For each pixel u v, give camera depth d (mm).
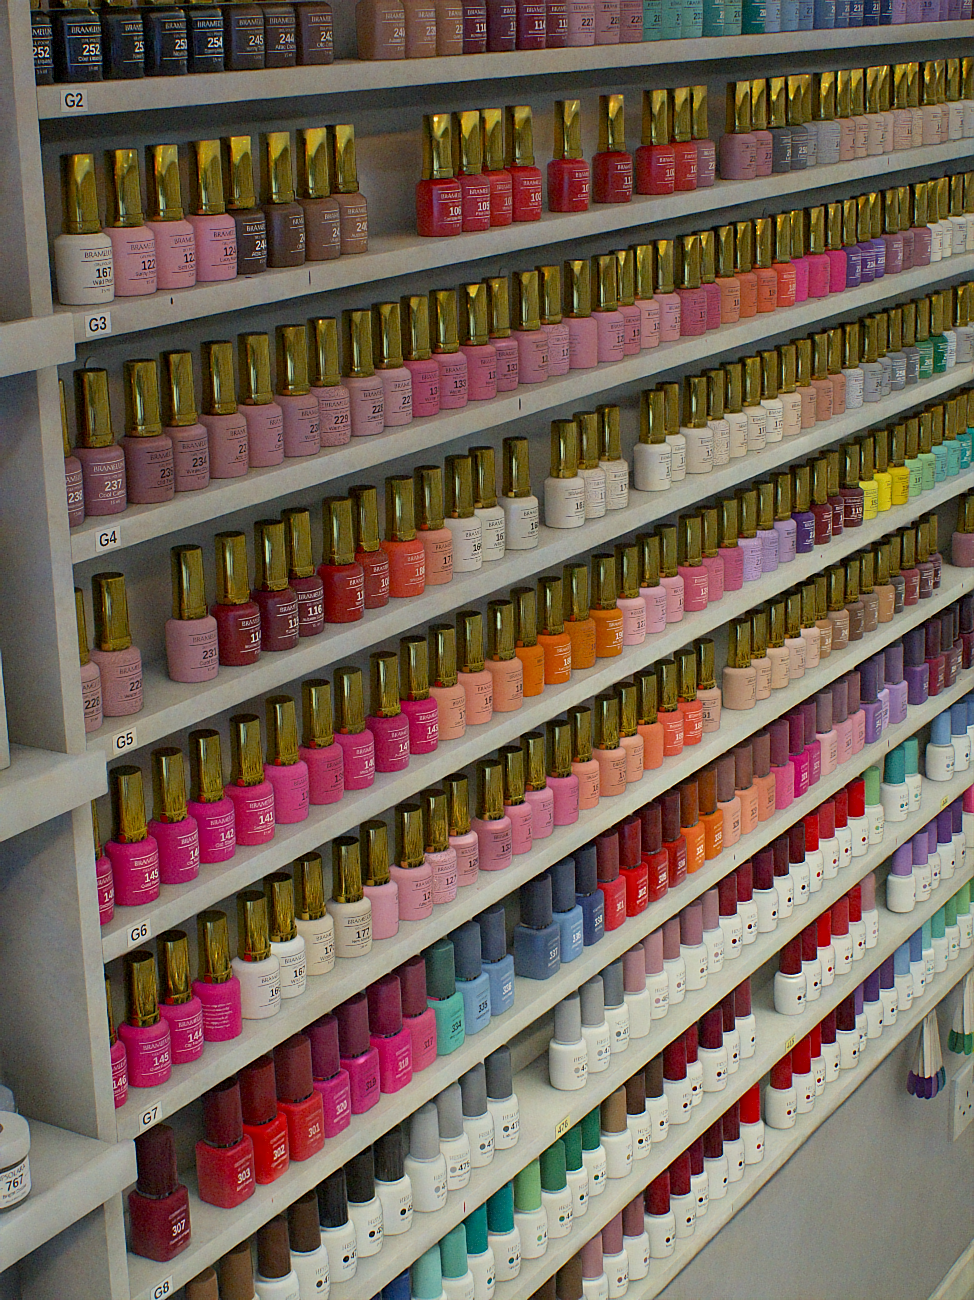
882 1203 2672
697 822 1941
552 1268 1790
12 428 1177
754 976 2241
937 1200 2851
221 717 1445
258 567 1381
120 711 1270
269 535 1373
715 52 1757
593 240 1774
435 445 1618
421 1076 1593
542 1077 1836
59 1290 1334
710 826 1961
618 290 1717
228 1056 1379
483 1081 1686
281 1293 1482
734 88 1840
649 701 1844
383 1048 1558
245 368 1343
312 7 1335
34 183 1138
